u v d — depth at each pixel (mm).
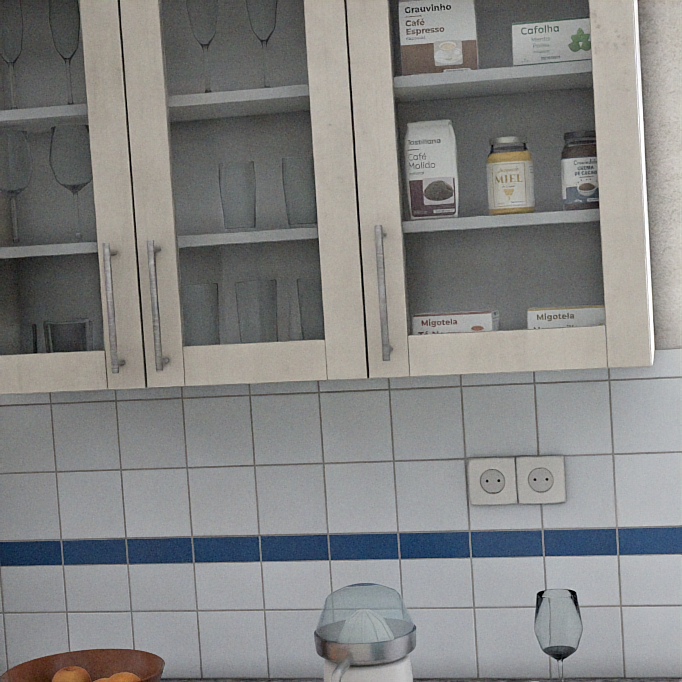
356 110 2422
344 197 2437
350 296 2448
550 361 2389
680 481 2691
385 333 2398
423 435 2781
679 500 2694
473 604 2786
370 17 2406
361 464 2809
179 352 2515
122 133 2506
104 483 2917
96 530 2928
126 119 2505
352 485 2816
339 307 2453
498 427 2751
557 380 2723
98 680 2666
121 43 2499
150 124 2495
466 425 2763
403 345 2436
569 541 2740
